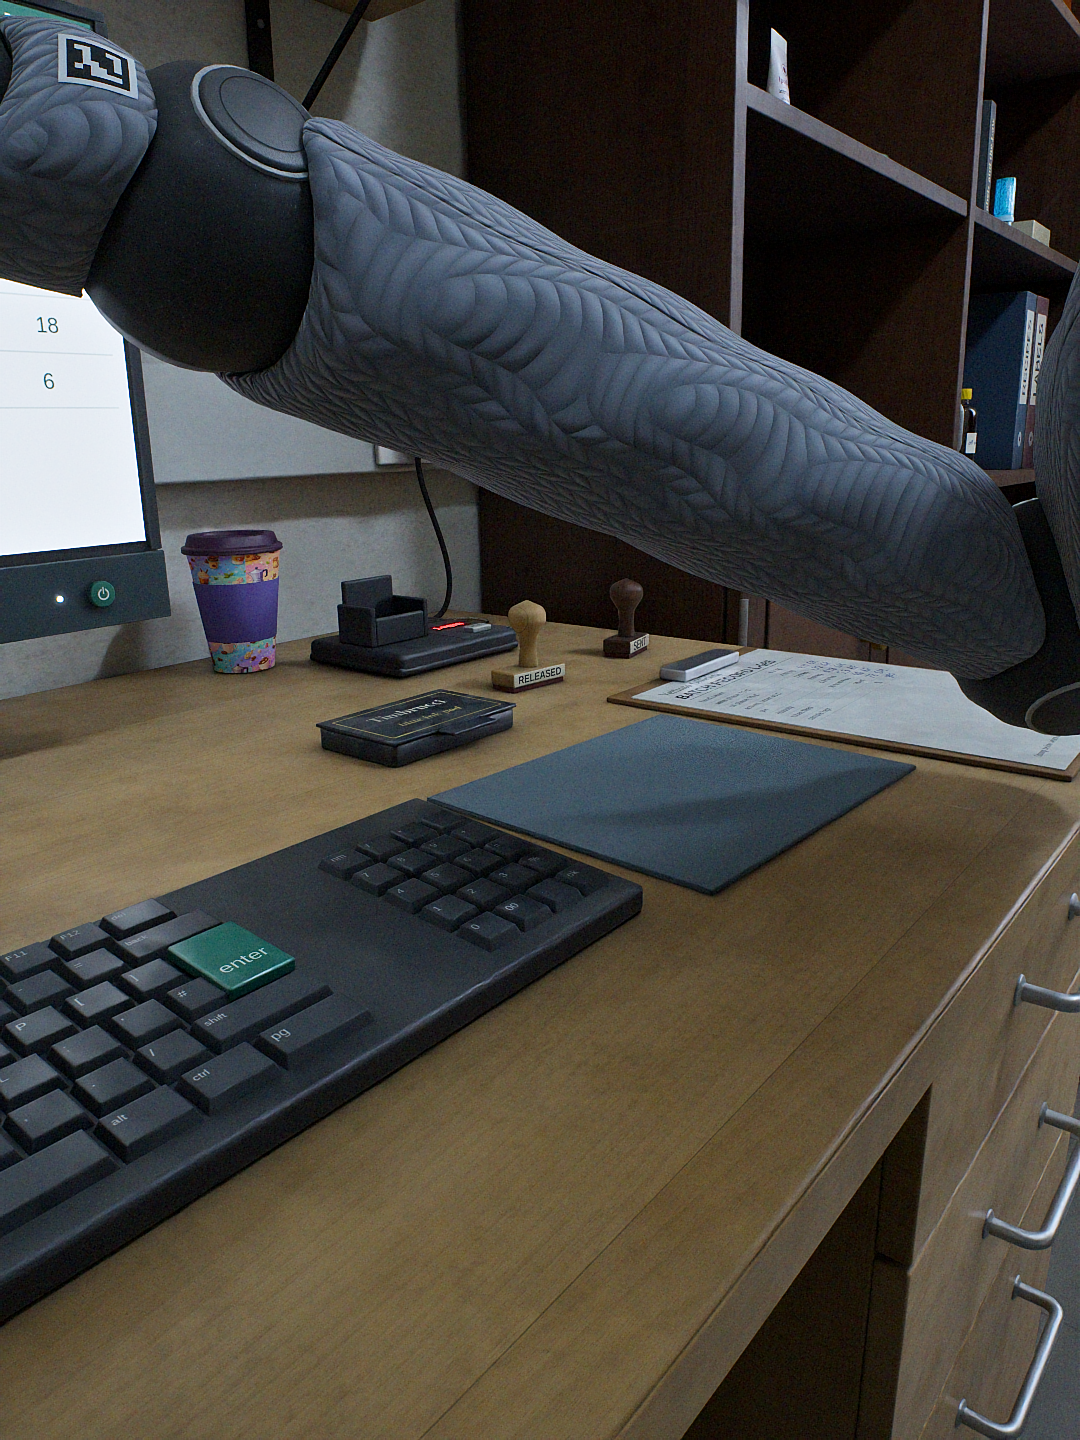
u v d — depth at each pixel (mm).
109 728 708
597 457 345
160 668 895
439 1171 273
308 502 1021
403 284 301
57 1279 232
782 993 358
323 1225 255
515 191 1065
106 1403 206
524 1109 298
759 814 519
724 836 491
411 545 1141
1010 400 1862
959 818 516
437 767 612
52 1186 242
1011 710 492
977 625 438
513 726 695
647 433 343
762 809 525
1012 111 1986
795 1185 266
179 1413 204
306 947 359
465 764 616
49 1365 215
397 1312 228
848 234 1520
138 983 326
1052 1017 673
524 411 330
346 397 323
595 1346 219
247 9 877
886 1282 476
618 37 952
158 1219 253
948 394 1481
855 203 1321
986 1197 585
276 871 413
